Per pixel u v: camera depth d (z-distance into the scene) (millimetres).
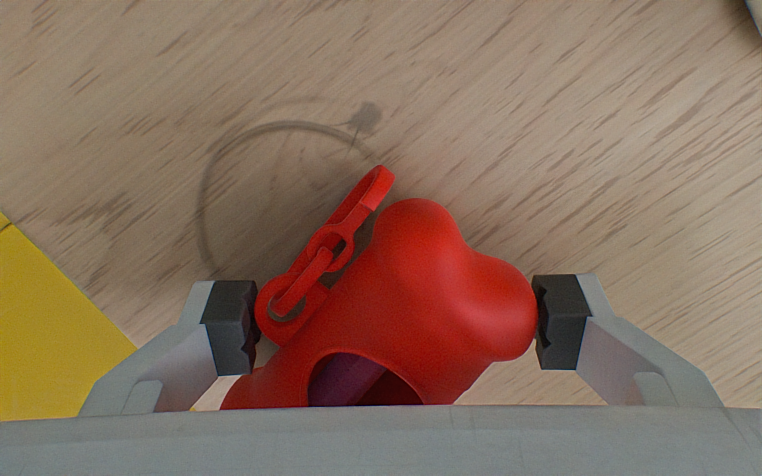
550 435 105
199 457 104
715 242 174
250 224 172
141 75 162
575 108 164
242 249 174
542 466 101
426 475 100
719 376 185
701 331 182
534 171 169
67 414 428
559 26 159
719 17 159
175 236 173
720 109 165
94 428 110
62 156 167
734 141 167
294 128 165
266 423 109
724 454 103
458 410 111
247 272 176
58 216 171
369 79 162
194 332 140
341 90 163
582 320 142
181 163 168
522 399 187
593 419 109
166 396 129
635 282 178
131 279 176
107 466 104
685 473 100
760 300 179
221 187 169
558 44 160
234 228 173
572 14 158
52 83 162
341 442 105
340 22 158
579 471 100
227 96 163
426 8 158
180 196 170
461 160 168
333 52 160
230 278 177
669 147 167
